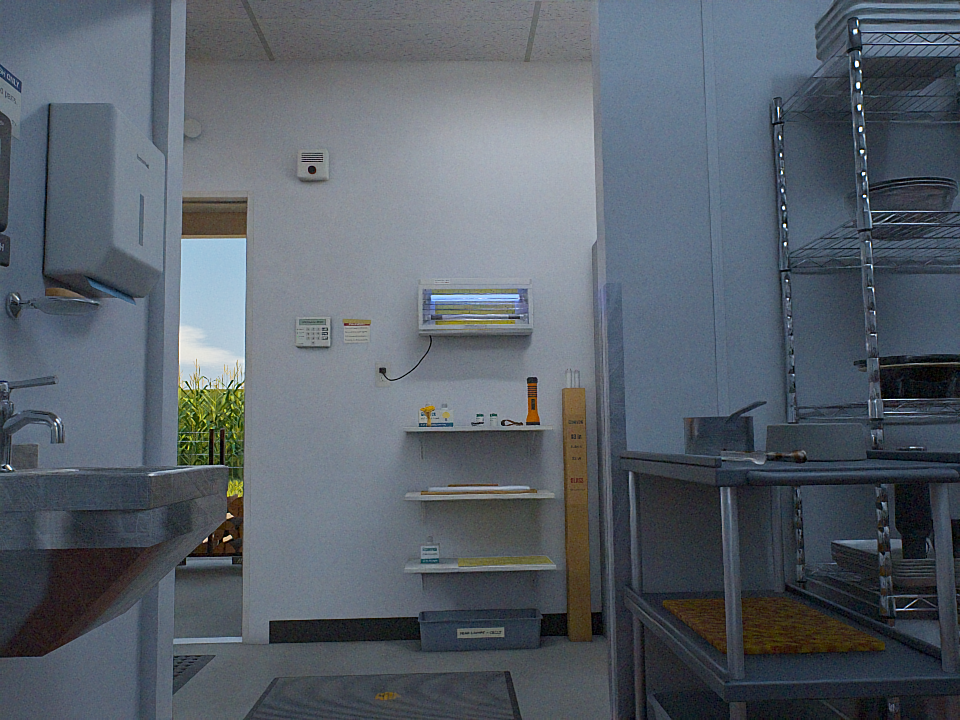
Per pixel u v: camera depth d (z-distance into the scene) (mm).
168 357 2165
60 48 1667
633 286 2201
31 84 1549
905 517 1882
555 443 3852
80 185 1594
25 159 1524
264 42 3785
